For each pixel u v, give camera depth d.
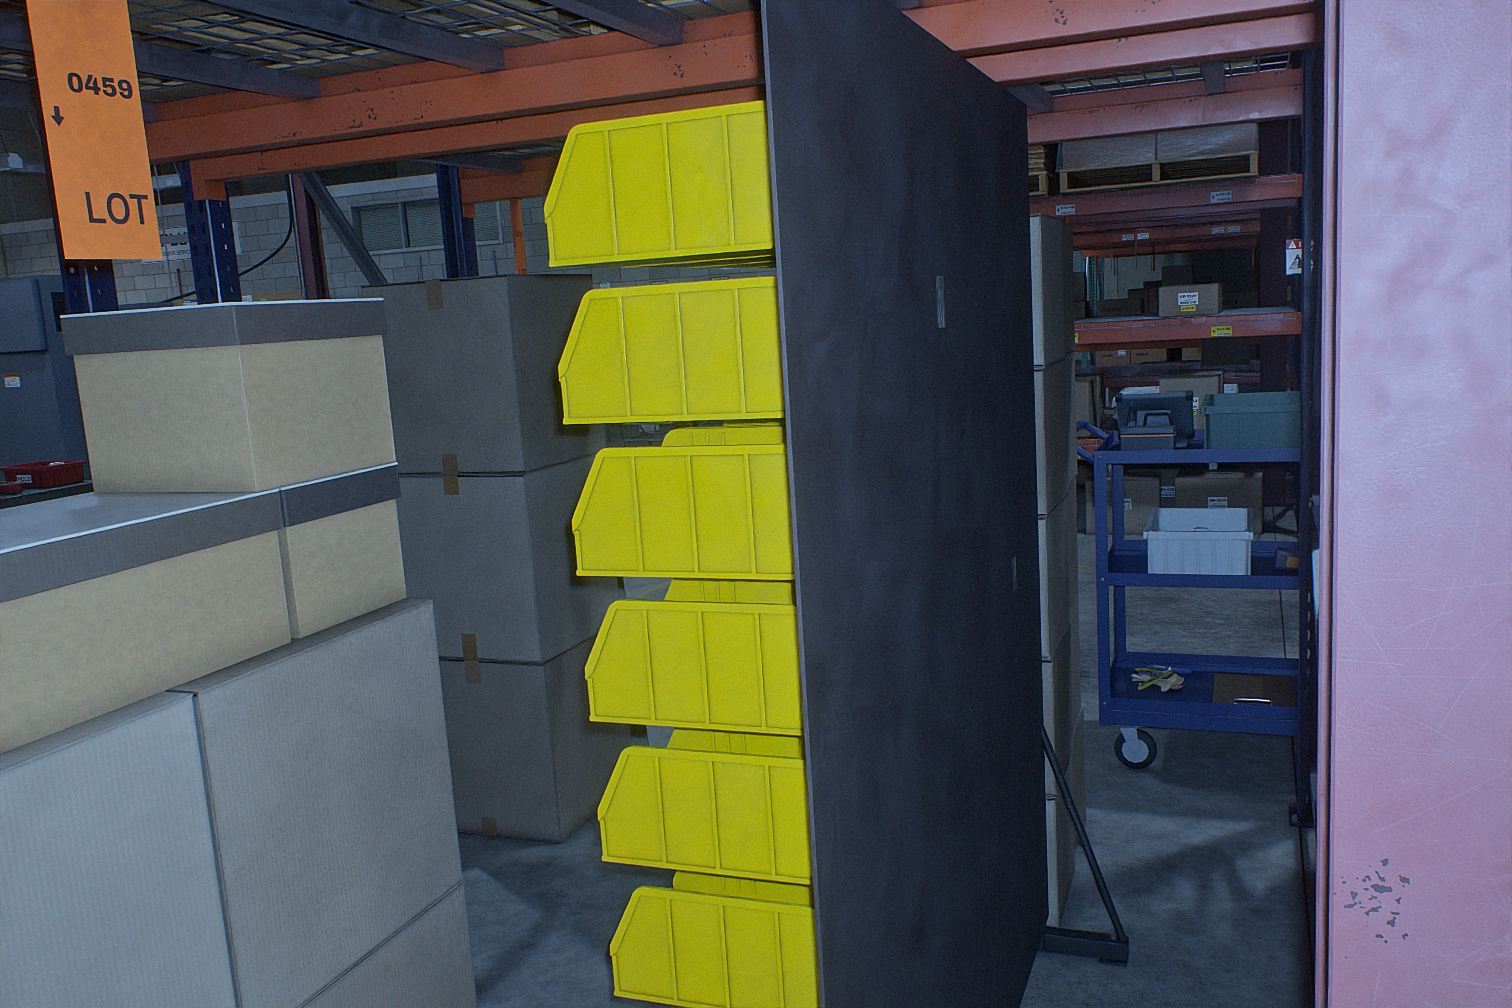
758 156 1.494
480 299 3.282
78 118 1.265
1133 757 3.759
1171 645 5.016
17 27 1.830
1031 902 2.569
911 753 1.663
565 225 1.602
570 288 3.550
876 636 1.507
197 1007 1.475
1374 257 0.652
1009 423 2.331
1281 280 7.608
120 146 1.306
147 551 1.455
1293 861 3.120
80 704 1.379
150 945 1.412
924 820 1.729
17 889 1.261
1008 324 2.320
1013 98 2.366
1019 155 2.428
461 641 3.495
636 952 1.760
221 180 2.992
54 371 8.852
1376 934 0.711
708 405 1.574
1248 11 1.808
